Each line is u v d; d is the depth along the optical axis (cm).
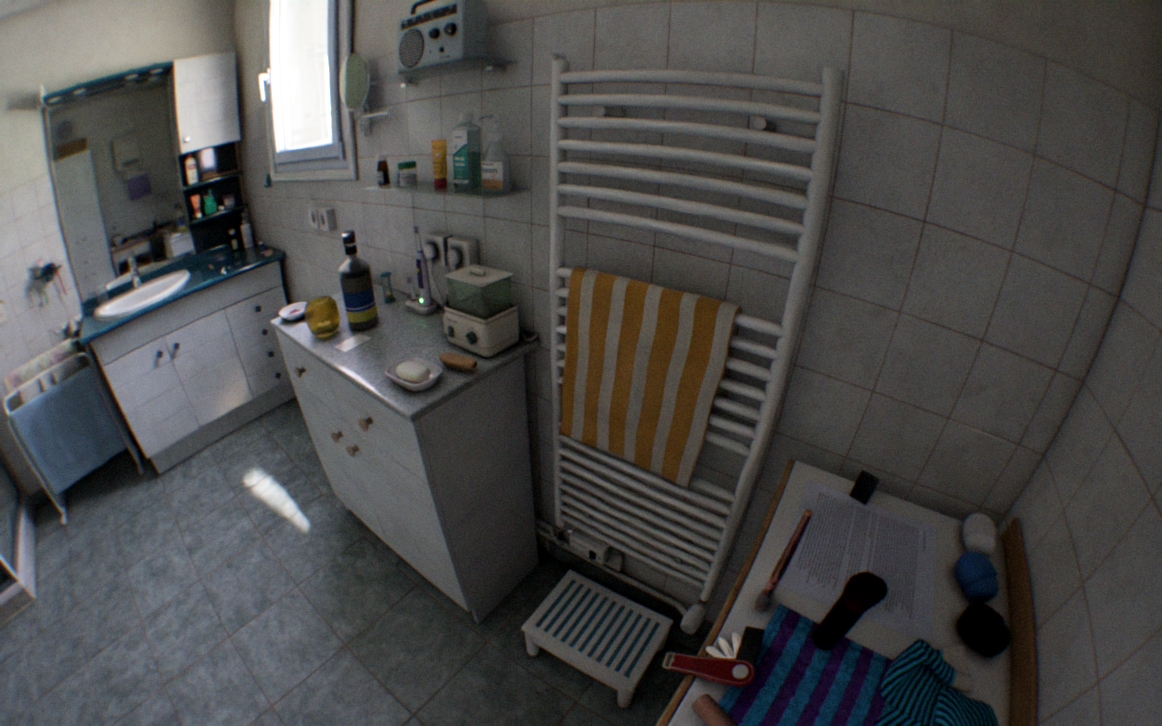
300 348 109.3
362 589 132.1
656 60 66.4
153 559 118.7
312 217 149.5
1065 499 43.1
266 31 127.2
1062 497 44.1
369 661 110.0
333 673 103.7
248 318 184.5
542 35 74.6
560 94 71.4
